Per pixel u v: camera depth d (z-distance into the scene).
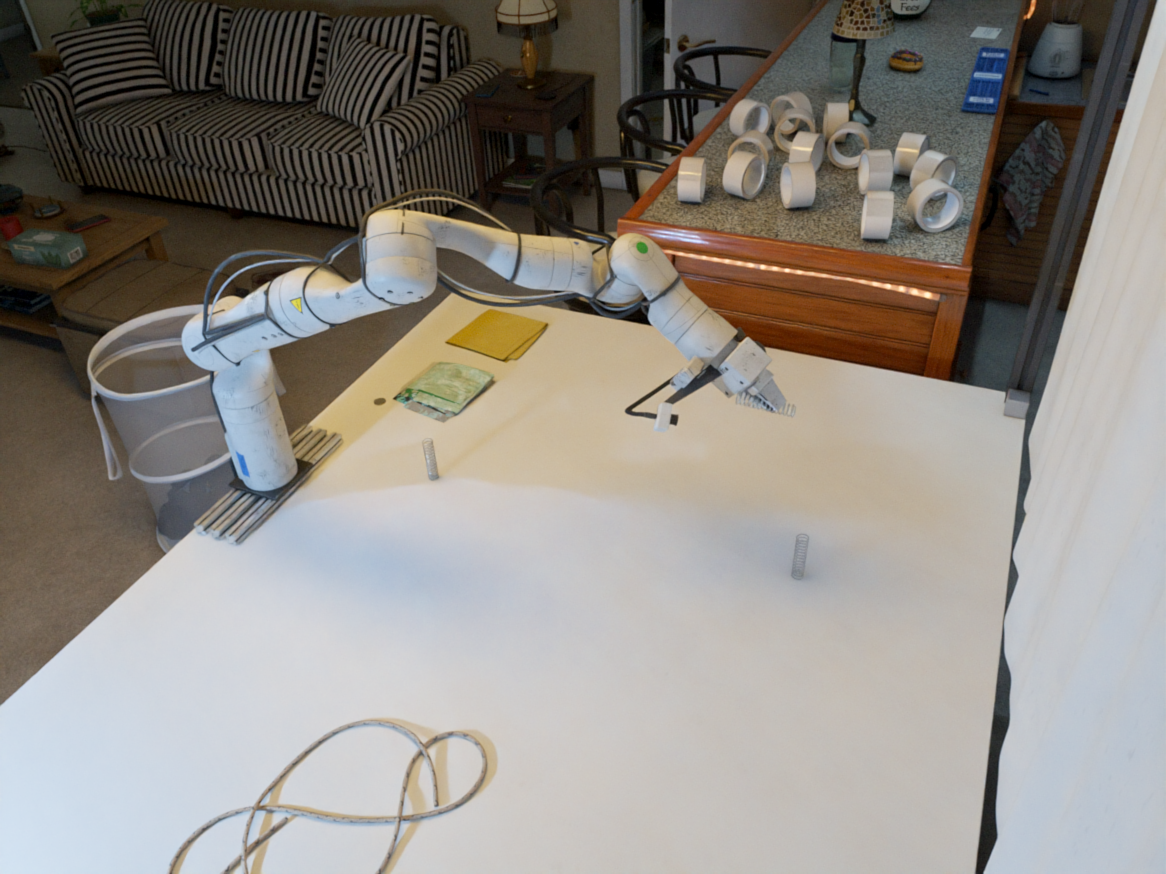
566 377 1.858
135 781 1.173
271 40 4.556
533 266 1.208
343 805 1.134
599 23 4.303
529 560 1.454
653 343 1.945
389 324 3.755
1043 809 0.844
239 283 4.101
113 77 4.665
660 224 1.941
